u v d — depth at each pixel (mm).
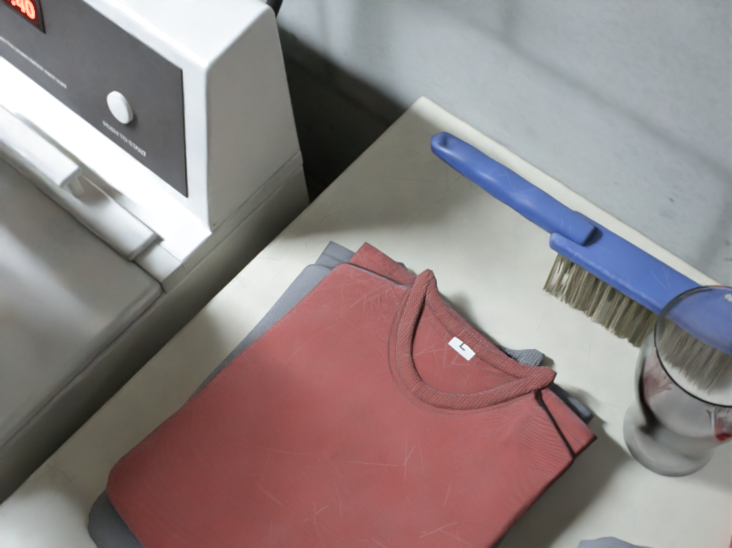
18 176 858
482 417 718
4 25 850
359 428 719
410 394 731
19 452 779
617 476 717
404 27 846
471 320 784
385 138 873
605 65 705
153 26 707
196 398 730
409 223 830
